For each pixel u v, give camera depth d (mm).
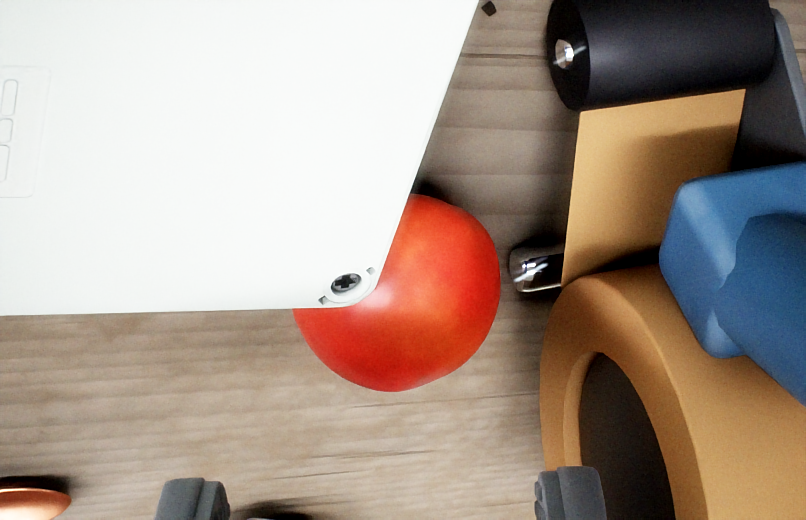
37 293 330
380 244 351
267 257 343
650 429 385
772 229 346
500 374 497
